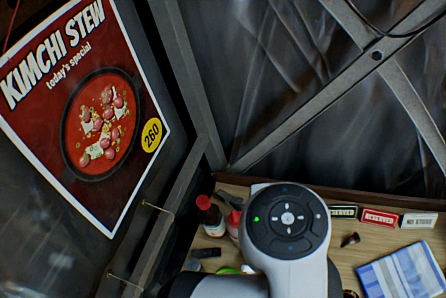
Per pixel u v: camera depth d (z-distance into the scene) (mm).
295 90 2544
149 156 542
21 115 280
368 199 819
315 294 221
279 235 223
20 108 277
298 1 1905
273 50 2298
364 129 1182
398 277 662
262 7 2029
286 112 2409
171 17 640
